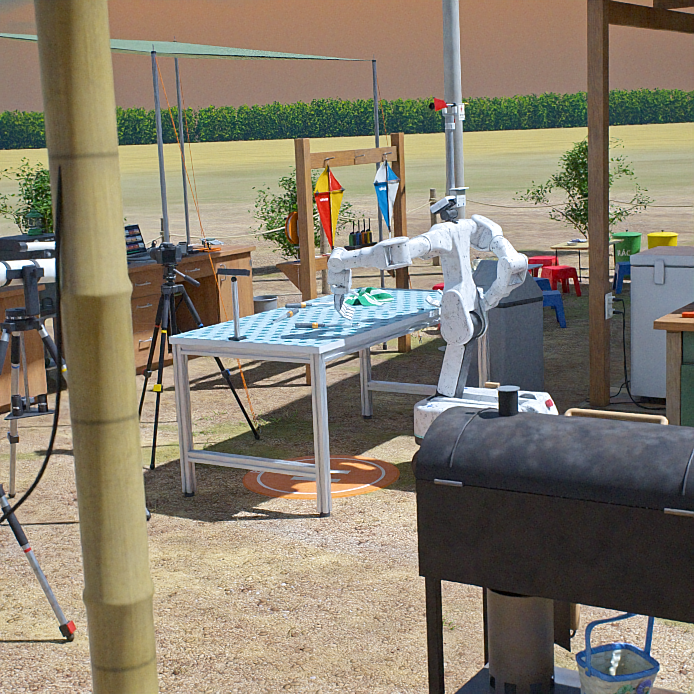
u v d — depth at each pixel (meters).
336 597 4.558
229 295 9.686
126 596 1.577
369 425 7.126
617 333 9.736
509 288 5.943
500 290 5.968
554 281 11.727
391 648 4.097
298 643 4.169
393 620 4.326
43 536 5.407
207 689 3.859
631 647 3.181
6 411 7.906
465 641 4.127
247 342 5.530
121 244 1.525
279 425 7.222
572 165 15.312
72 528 5.499
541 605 3.107
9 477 6.373
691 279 7.090
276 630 4.285
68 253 1.503
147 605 1.605
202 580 4.792
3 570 5.006
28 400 5.477
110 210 1.503
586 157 15.120
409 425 7.085
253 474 6.208
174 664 4.005
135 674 1.599
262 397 7.993
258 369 8.926
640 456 2.803
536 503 2.895
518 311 7.414
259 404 7.794
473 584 3.024
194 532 5.367
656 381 7.304
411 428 7.014
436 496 3.035
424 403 5.927
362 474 6.122
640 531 2.772
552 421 3.013
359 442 6.756
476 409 3.166
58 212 1.492
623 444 2.850
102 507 1.554
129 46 9.091
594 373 7.314
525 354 7.496
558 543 2.884
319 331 5.728
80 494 1.568
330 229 8.311
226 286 9.646
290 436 6.954
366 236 9.055
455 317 5.823
